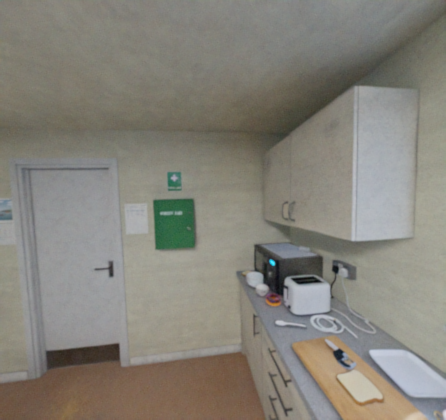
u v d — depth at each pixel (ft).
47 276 5.447
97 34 2.322
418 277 2.553
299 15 2.156
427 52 2.370
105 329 5.744
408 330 2.700
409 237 2.570
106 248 5.611
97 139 5.227
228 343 6.075
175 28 2.272
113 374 5.417
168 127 5.210
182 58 2.746
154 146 5.432
